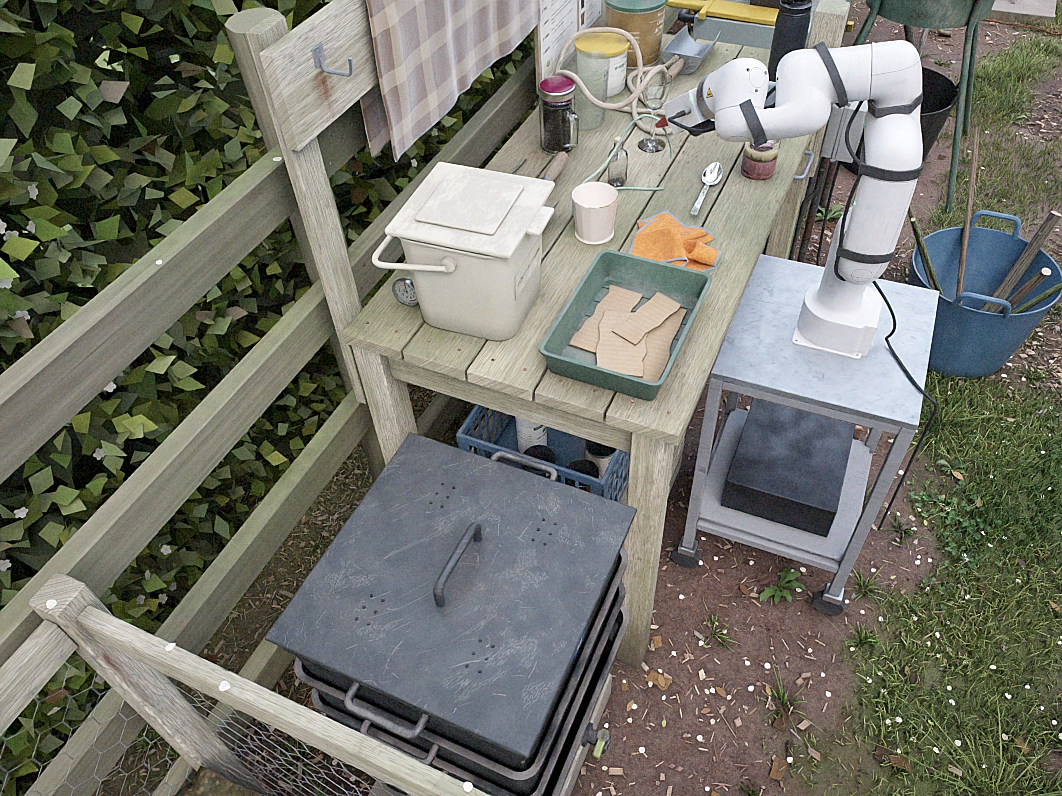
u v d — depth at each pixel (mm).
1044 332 2601
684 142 1838
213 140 1733
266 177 1251
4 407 957
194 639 1410
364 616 1197
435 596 1181
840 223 1442
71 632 1041
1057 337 2586
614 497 1833
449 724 1099
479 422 1814
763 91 1292
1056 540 2076
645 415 1299
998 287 2484
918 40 3929
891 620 1958
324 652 1163
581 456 1914
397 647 1163
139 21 1337
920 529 2140
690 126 1412
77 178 1308
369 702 1256
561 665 1135
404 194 1679
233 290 1920
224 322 1683
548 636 1164
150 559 1884
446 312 1409
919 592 2003
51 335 1023
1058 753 1762
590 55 1852
